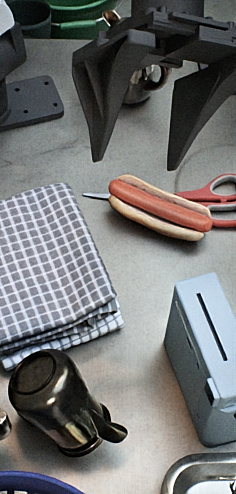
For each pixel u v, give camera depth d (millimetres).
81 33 2026
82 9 1943
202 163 1037
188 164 1035
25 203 906
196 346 768
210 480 808
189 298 787
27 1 1863
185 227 963
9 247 871
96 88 640
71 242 876
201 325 771
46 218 897
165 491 782
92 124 660
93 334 875
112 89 614
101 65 643
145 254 956
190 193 995
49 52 1137
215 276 802
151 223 952
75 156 1034
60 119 1068
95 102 655
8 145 1039
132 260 951
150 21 590
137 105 1088
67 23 1953
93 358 878
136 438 831
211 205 986
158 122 1073
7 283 852
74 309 840
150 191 967
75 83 656
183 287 794
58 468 810
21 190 1000
